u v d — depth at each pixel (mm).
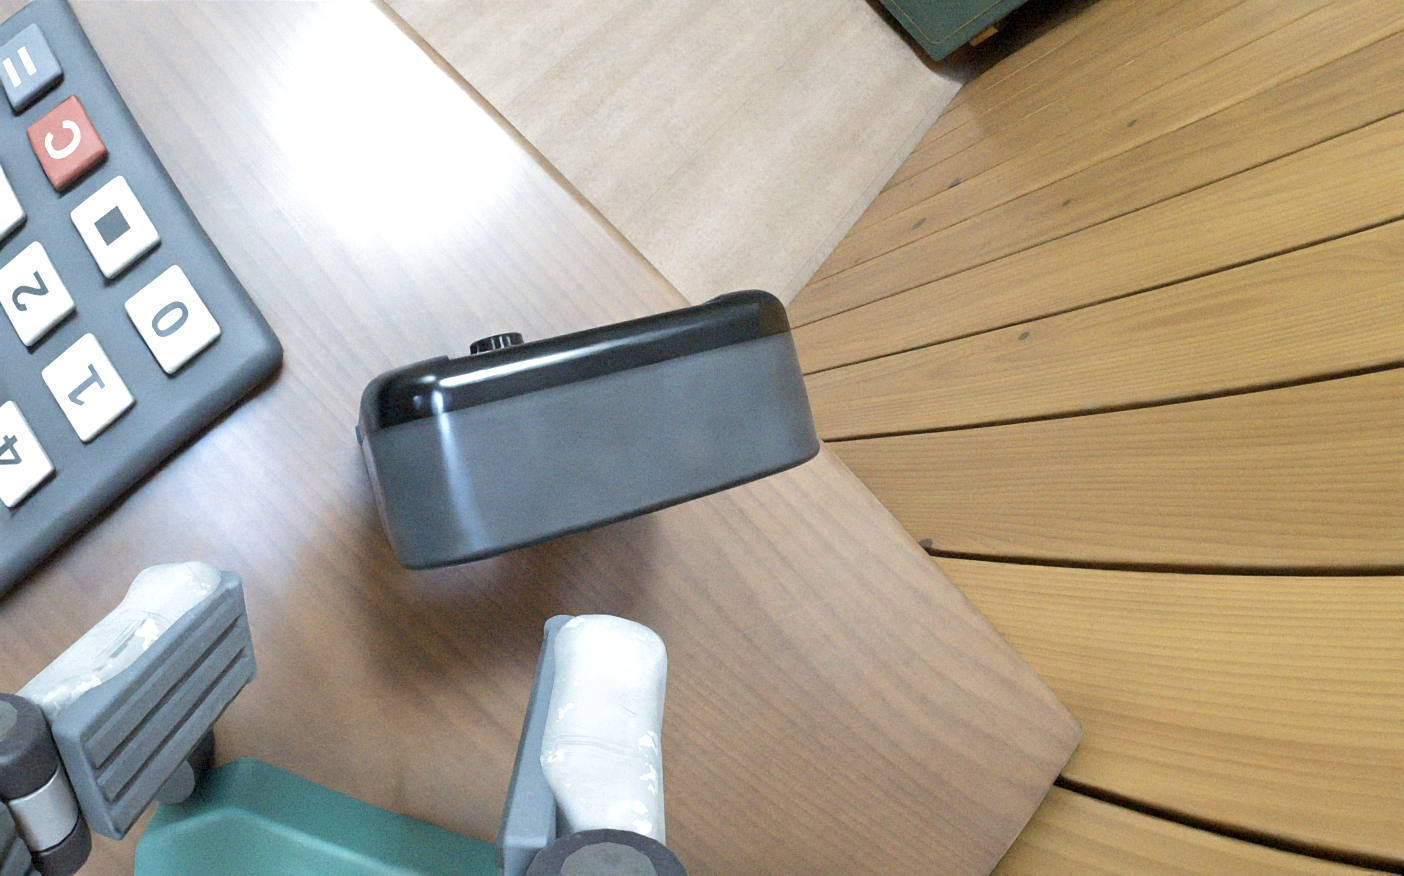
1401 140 327
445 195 243
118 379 188
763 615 250
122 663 72
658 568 244
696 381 144
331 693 212
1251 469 313
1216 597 281
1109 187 663
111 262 191
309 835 168
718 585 248
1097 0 1122
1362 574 219
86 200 191
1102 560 367
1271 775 194
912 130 1419
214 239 222
